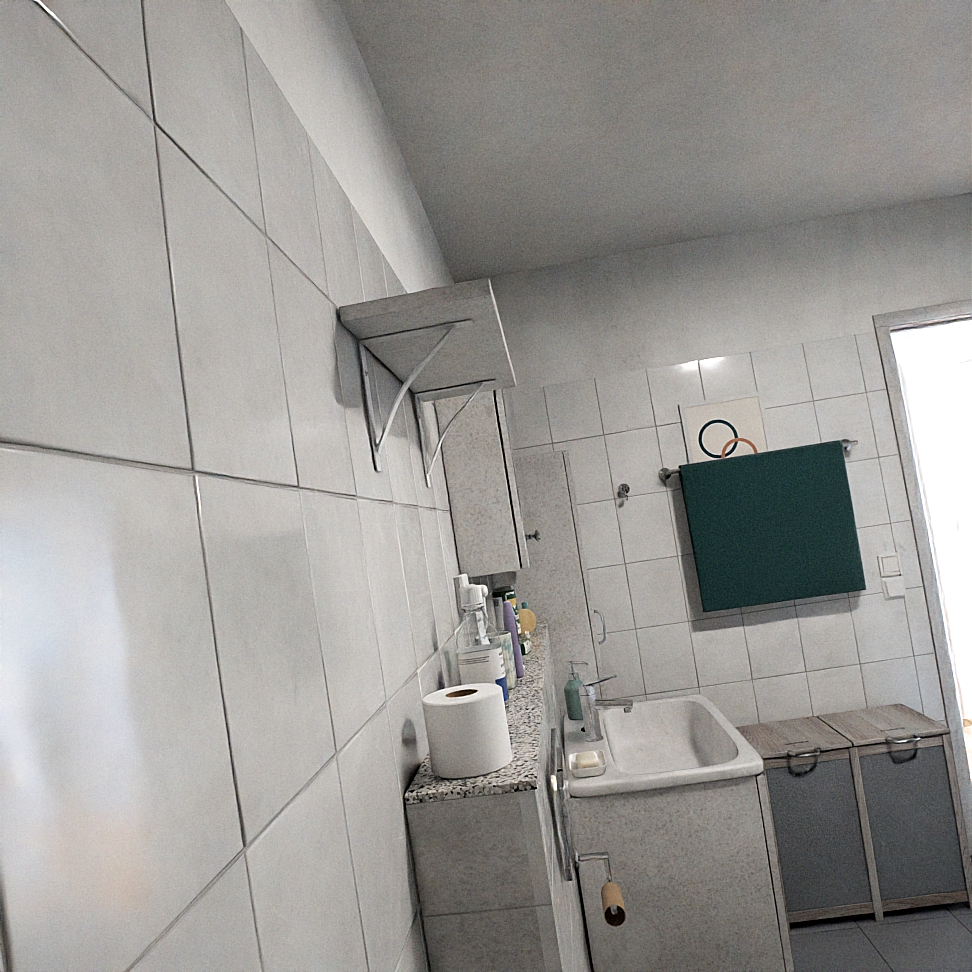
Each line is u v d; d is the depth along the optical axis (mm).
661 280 2799
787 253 2752
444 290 910
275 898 493
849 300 2718
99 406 383
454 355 1175
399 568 1054
